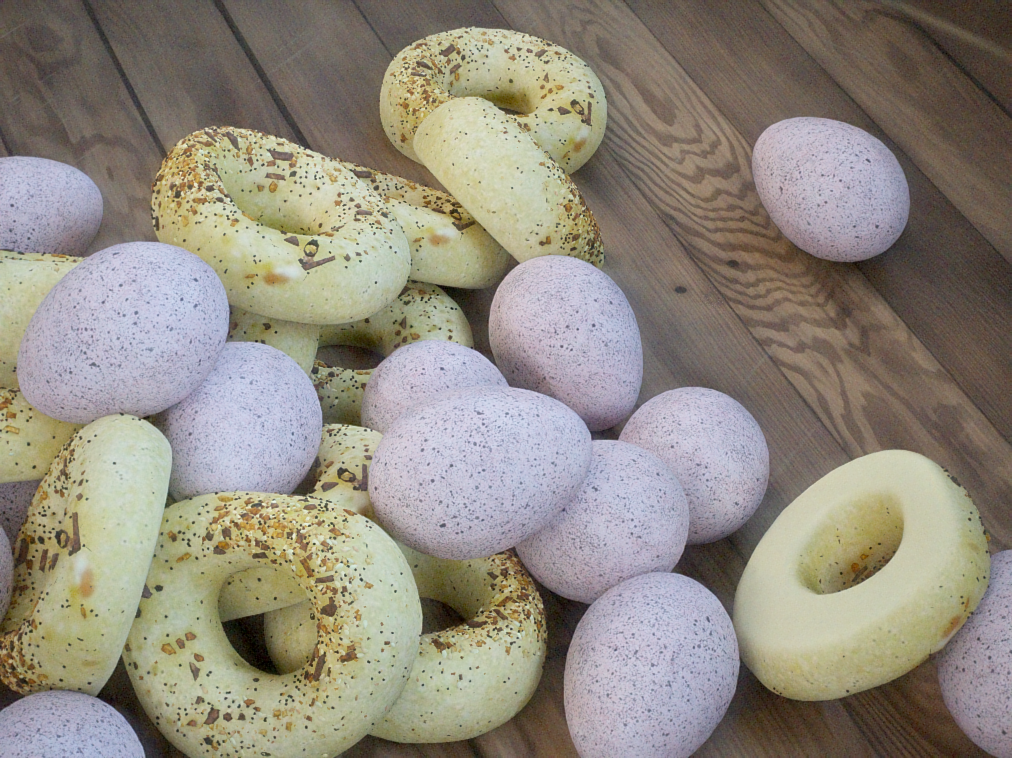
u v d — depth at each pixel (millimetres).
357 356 993
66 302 794
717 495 864
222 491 803
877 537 856
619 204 1088
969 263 1058
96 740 748
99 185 1089
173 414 820
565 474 798
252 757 783
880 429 964
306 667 781
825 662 795
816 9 1235
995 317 1027
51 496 812
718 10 1232
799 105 1160
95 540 748
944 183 1109
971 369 997
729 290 1037
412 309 969
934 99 1168
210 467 805
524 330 931
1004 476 943
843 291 1039
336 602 761
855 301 1033
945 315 1027
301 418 828
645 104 1157
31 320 808
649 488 821
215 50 1186
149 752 815
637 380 937
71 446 795
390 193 1022
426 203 1017
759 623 827
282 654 826
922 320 1024
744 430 876
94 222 996
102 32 1198
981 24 1228
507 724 830
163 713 793
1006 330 1020
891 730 833
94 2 1221
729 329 1015
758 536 911
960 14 1236
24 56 1177
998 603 805
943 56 1201
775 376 990
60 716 750
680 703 784
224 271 863
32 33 1195
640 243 1063
